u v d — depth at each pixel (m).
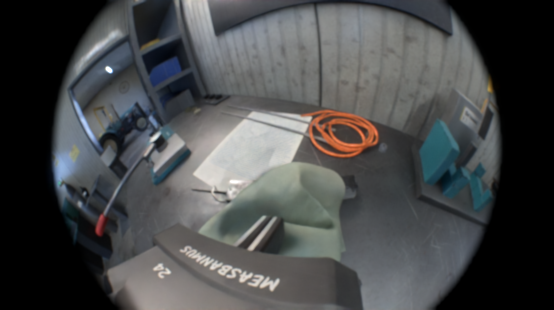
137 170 0.329
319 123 0.346
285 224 0.114
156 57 0.541
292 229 0.113
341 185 0.160
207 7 0.316
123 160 2.264
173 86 1.193
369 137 0.254
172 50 0.632
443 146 0.095
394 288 0.051
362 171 0.218
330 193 0.159
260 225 0.089
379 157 0.231
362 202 0.176
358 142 0.273
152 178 0.265
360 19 0.168
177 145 0.321
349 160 0.242
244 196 0.167
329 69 0.329
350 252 0.126
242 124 0.400
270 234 0.075
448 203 0.079
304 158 0.266
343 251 0.130
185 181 0.264
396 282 0.058
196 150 0.344
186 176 0.275
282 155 0.281
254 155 0.293
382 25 0.143
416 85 0.180
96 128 2.525
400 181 0.178
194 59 0.662
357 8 0.147
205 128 0.430
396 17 0.099
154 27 0.452
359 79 0.293
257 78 0.515
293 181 0.151
